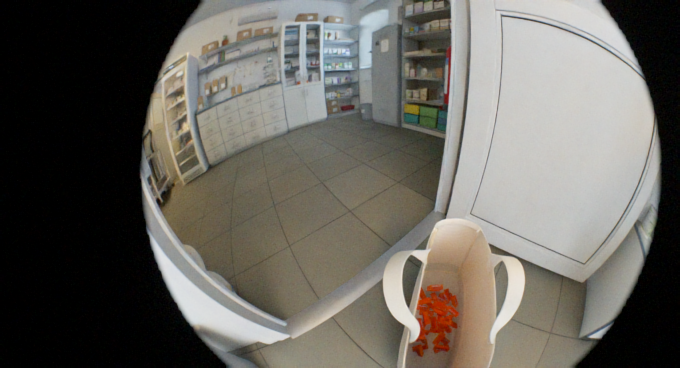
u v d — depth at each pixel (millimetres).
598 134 224
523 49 311
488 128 505
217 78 1083
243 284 365
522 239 539
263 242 607
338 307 423
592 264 260
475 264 405
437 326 364
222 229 575
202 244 398
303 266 554
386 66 1980
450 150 701
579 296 248
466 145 585
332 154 1536
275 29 1535
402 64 1873
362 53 2702
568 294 298
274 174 1197
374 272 571
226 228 595
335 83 2732
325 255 624
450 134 671
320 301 430
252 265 471
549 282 405
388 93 2158
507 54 357
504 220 591
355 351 283
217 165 1358
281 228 716
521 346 210
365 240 720
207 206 688
